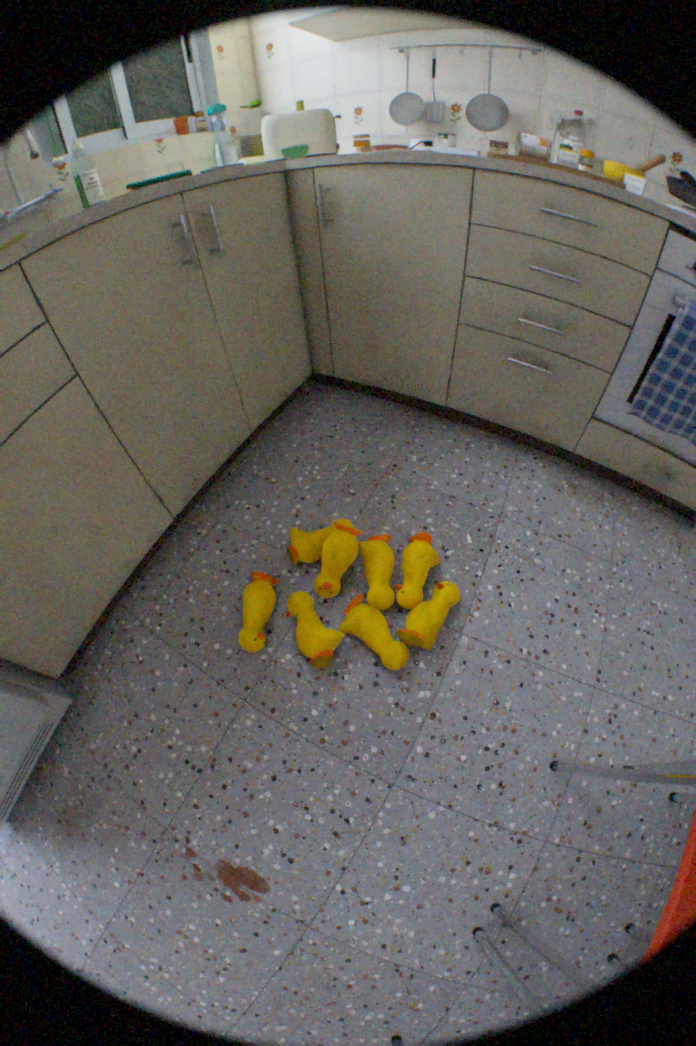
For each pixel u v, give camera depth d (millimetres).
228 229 663
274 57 598
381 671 789
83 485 636
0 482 450
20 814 526
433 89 585
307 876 527
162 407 764
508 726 689
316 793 638
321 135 693
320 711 743
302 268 960
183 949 392
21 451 474
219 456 1035
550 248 598
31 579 567
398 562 949
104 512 714
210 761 677
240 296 820
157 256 550
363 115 778
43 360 447
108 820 568
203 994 318
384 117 764
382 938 433
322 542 916
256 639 787
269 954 407
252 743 703
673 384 608
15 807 535
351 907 482
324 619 870
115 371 603
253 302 874
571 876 458
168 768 662
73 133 444
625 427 842
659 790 522
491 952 334
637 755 589
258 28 471
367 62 573
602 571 883
